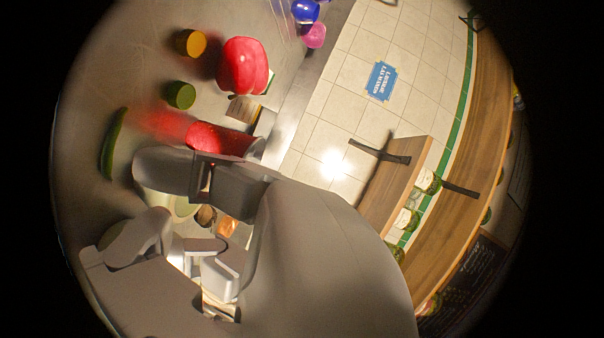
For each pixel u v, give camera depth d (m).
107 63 0.079
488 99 0.404
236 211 0.073
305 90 0.616
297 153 0.660
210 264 0.085
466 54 0.486
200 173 0.081
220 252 0.095
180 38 0.133
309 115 0.637
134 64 0.105
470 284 0.588
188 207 0.198
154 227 0.056
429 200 0.605
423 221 0.619
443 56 0.517
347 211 0.051
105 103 0.095
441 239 0.482
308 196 0.053
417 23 0.514
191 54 0.149
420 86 0.558
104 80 0.084
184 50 0.140
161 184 0.069
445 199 0.547
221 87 0.223
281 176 0.083
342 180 0.648
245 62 0.190
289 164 0.669
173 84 0.162
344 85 0.605
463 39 0.474
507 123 0.300
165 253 0.058
